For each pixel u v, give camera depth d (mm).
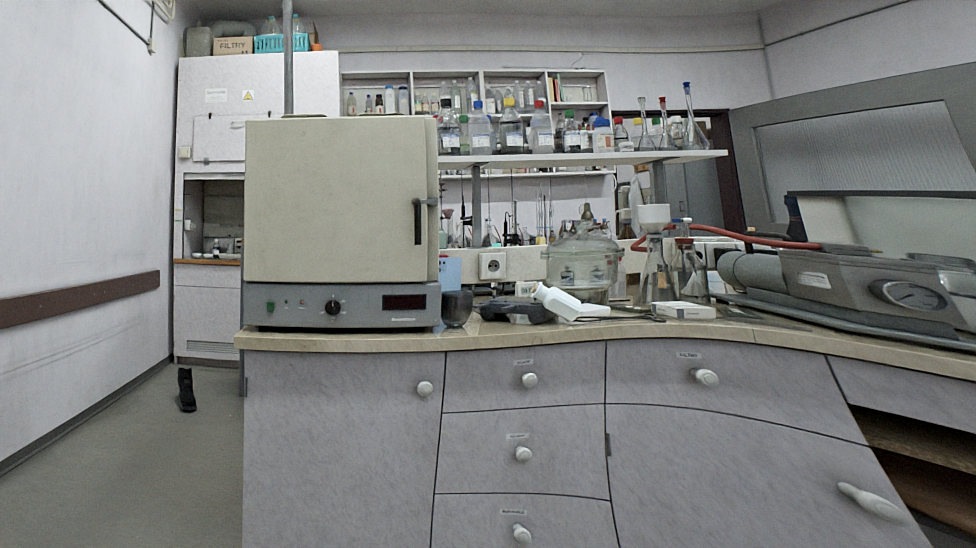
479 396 1011
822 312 987
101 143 2802
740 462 892
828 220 1175
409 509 995
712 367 919
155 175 3612
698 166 4172
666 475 907
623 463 923
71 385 2320
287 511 1047
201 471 1910
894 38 3166
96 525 1428
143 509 1561
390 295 1116
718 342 923
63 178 2393
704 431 906
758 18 3819
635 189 5585
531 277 1465
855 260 948
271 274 1172
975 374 859
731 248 1283
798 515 875
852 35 3314
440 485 992
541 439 964
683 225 4191
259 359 1120
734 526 884
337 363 1086
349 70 4503
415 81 4360
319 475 1049
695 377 919
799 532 873
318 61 3796
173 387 3109
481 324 1138
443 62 4354
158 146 3682
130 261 3139
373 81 4430
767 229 3420
